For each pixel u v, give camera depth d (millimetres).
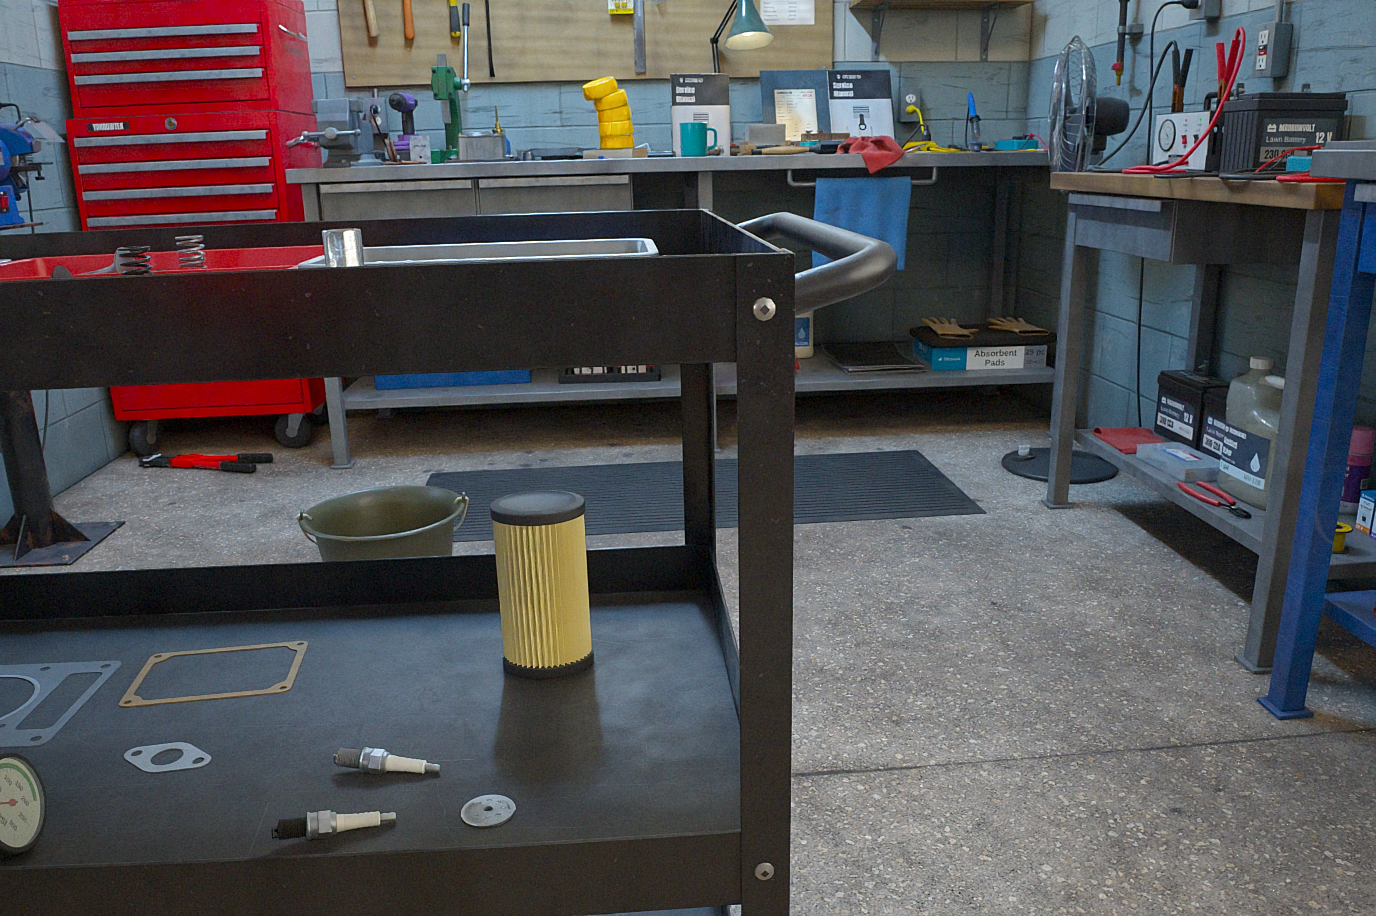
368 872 591
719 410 3753
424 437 3476
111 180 3035
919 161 2981
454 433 3519
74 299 487
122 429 3352
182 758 774
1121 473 2923
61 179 3011
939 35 3594
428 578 1041
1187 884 1271
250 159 3028
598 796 723
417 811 709
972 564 2303
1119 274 3061
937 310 3879
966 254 3826
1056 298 3519
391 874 593
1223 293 2526
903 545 2425
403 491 2167
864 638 1964
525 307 506
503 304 504
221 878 585
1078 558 2320
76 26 2949
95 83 2976
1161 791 1463
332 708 847
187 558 2436
